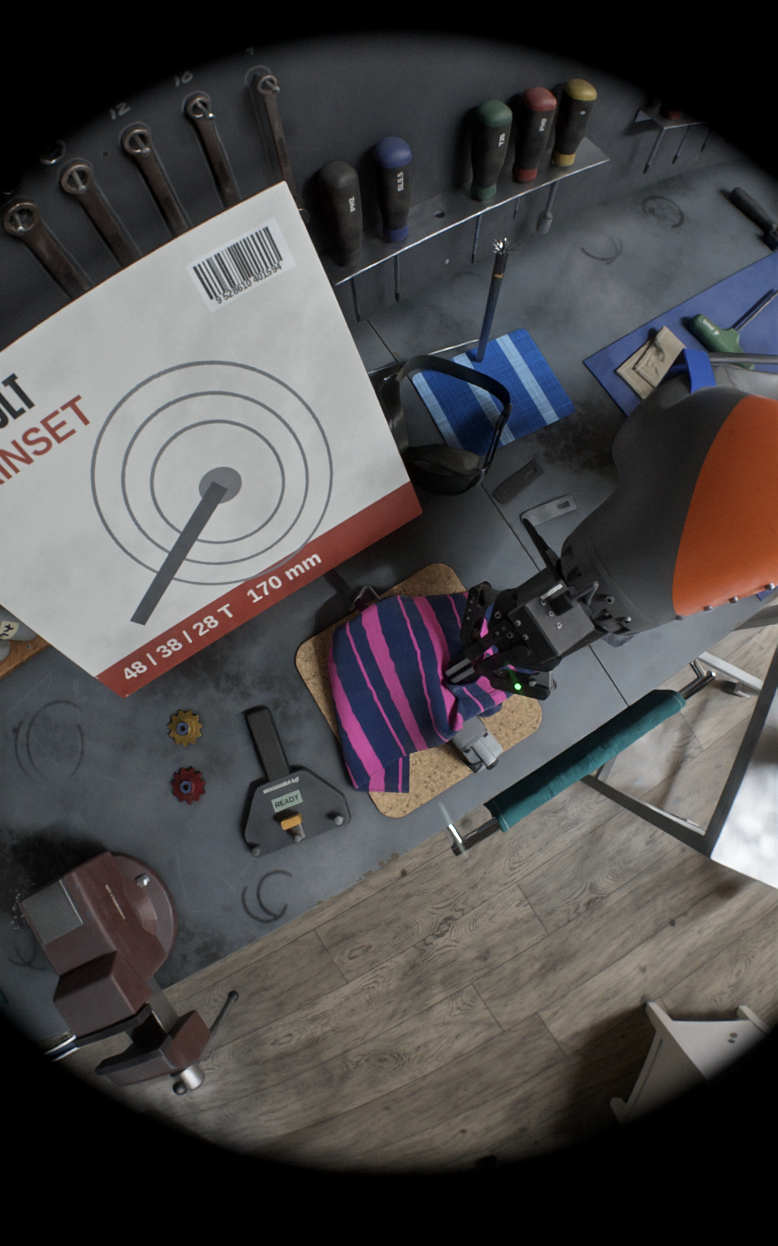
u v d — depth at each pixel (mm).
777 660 773
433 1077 1309
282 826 528
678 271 646
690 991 1318
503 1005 1338
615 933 1357
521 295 645
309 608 592
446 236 559
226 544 482
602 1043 1306
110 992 428
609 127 502
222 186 360
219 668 585
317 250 481
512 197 490
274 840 541
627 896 1372
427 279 614
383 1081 1311
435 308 646
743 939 1335
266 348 394
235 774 567
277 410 427
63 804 567
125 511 423
